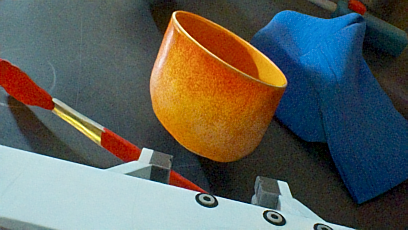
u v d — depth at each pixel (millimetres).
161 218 123
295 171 362
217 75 268
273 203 179
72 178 131
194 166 332
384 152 391
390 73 501
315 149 386
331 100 385
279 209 177
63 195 121
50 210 114
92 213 117
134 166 169
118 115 339
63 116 309
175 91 281
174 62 281
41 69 342
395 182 376
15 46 348
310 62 416
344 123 388
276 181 191
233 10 477
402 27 579
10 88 316
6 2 375
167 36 294
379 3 568
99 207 120
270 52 420
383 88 478
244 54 359
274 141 376
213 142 284
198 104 275
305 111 386
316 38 440
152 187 137
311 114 382
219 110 275
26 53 347
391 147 397
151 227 118
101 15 403
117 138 296
